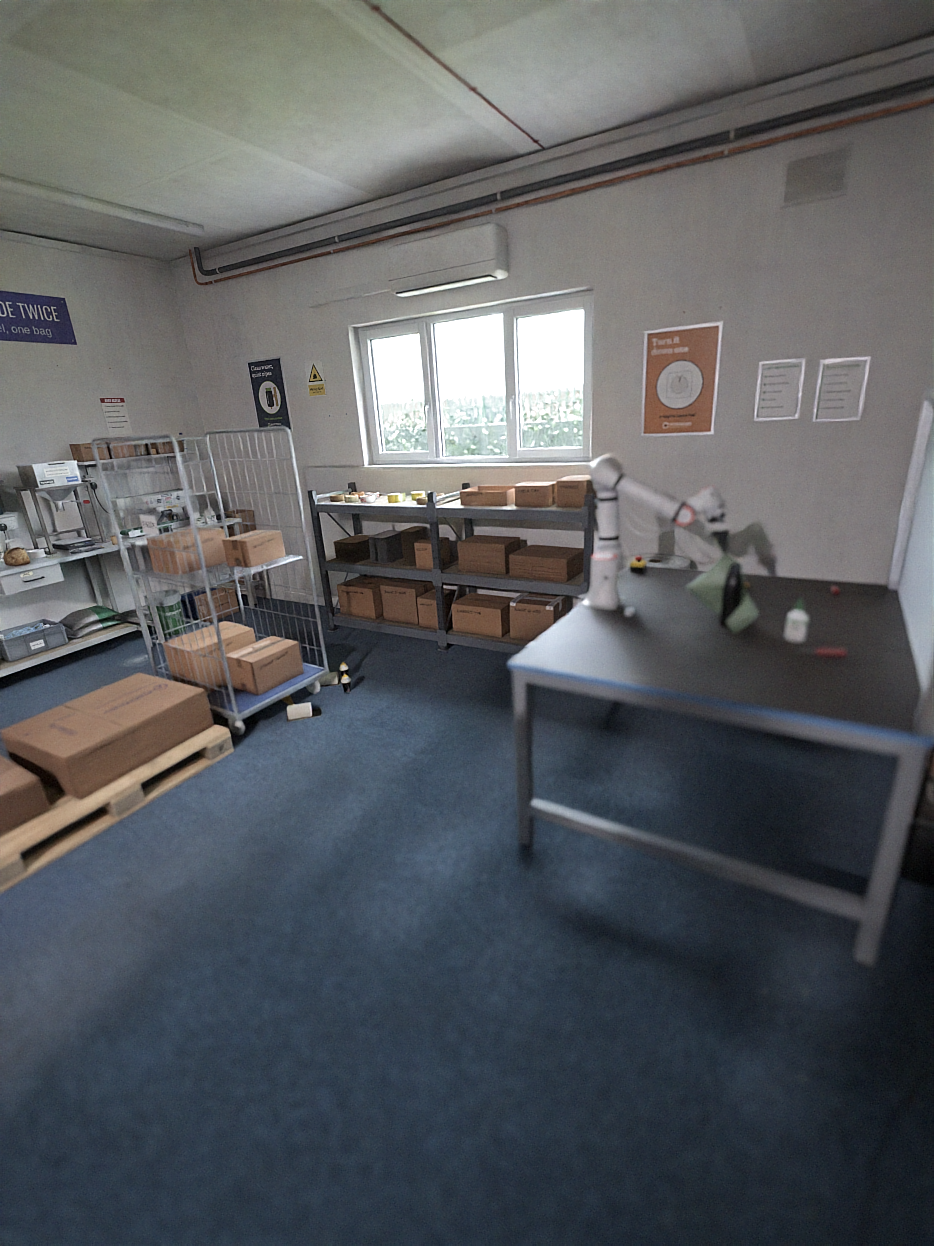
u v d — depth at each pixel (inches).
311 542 219.89
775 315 126.36
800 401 128.95
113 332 195.49
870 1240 49.19
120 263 194.63
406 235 161.63
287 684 143.44
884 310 117.26
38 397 179.36
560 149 134.44
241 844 100.53
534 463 167.19
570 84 109.83
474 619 171.51
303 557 224.76
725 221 125.26
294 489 215.15
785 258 122.30
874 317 118.37
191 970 77.74
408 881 90.23
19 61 92.77
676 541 152.73
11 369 172.57
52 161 127.05
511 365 162.76
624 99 116.56
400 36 92.72
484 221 150.04
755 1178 53.54
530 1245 50.19
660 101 118.26
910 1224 49.97
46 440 182.67
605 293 141.57
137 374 203.97
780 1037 65.09
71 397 187.15
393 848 97.32
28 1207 54.80
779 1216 50.97
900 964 72.39
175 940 82.46
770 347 128.71
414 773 117.29
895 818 64.63
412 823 102.98
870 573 133.47
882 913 68.89
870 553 132.19
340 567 186.93
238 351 206.38
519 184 143.04
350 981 74.80
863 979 70.86
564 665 82.28
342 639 191.13
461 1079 63.01
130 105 107.29
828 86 110.62
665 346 138.72
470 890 87.78
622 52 100.80
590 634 92.71
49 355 180.45
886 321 117.66
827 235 117.78
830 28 97.82
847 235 116.28
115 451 193.17
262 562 135.55
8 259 168.62
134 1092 63.79
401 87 107.17
